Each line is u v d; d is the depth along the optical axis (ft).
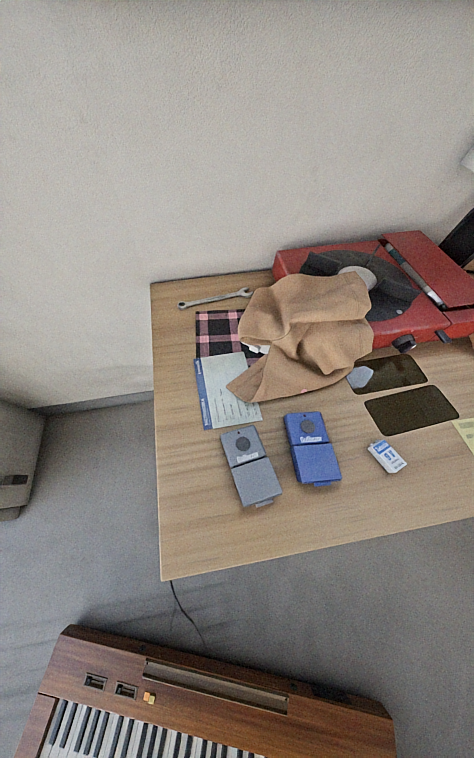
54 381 3.090
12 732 2.431
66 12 0.800
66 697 2.352
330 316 1.224
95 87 0.954
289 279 1.505
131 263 1.704
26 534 3.284
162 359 1.490
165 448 1.213
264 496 1.033
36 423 3.903
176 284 1.843
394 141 1.289
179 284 1.842
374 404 1.326
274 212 1.536
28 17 0.797
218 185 1.343
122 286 1.877
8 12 0.783
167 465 1.172
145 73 0.943
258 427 1.266
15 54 0.857
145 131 1.094
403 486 1.118
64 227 1.412
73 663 2.467
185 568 0.970
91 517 3.381
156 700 2.339
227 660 2.674
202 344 1.537
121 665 2.458
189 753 2.205
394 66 1.036
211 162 1.241
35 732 2.245
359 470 1.154
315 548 1.001
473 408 1.312
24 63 0.877
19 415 3.588
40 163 1.135
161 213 1.429
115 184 1.260
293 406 1.325
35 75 0.905
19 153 1.092
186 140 1.146
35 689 2.575
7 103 0.955
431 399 1.339
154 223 1.476
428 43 0.992
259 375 1.402
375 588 2.975
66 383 3.193
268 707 2.318
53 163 1.143
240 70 0.975
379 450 1.150
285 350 1.367
